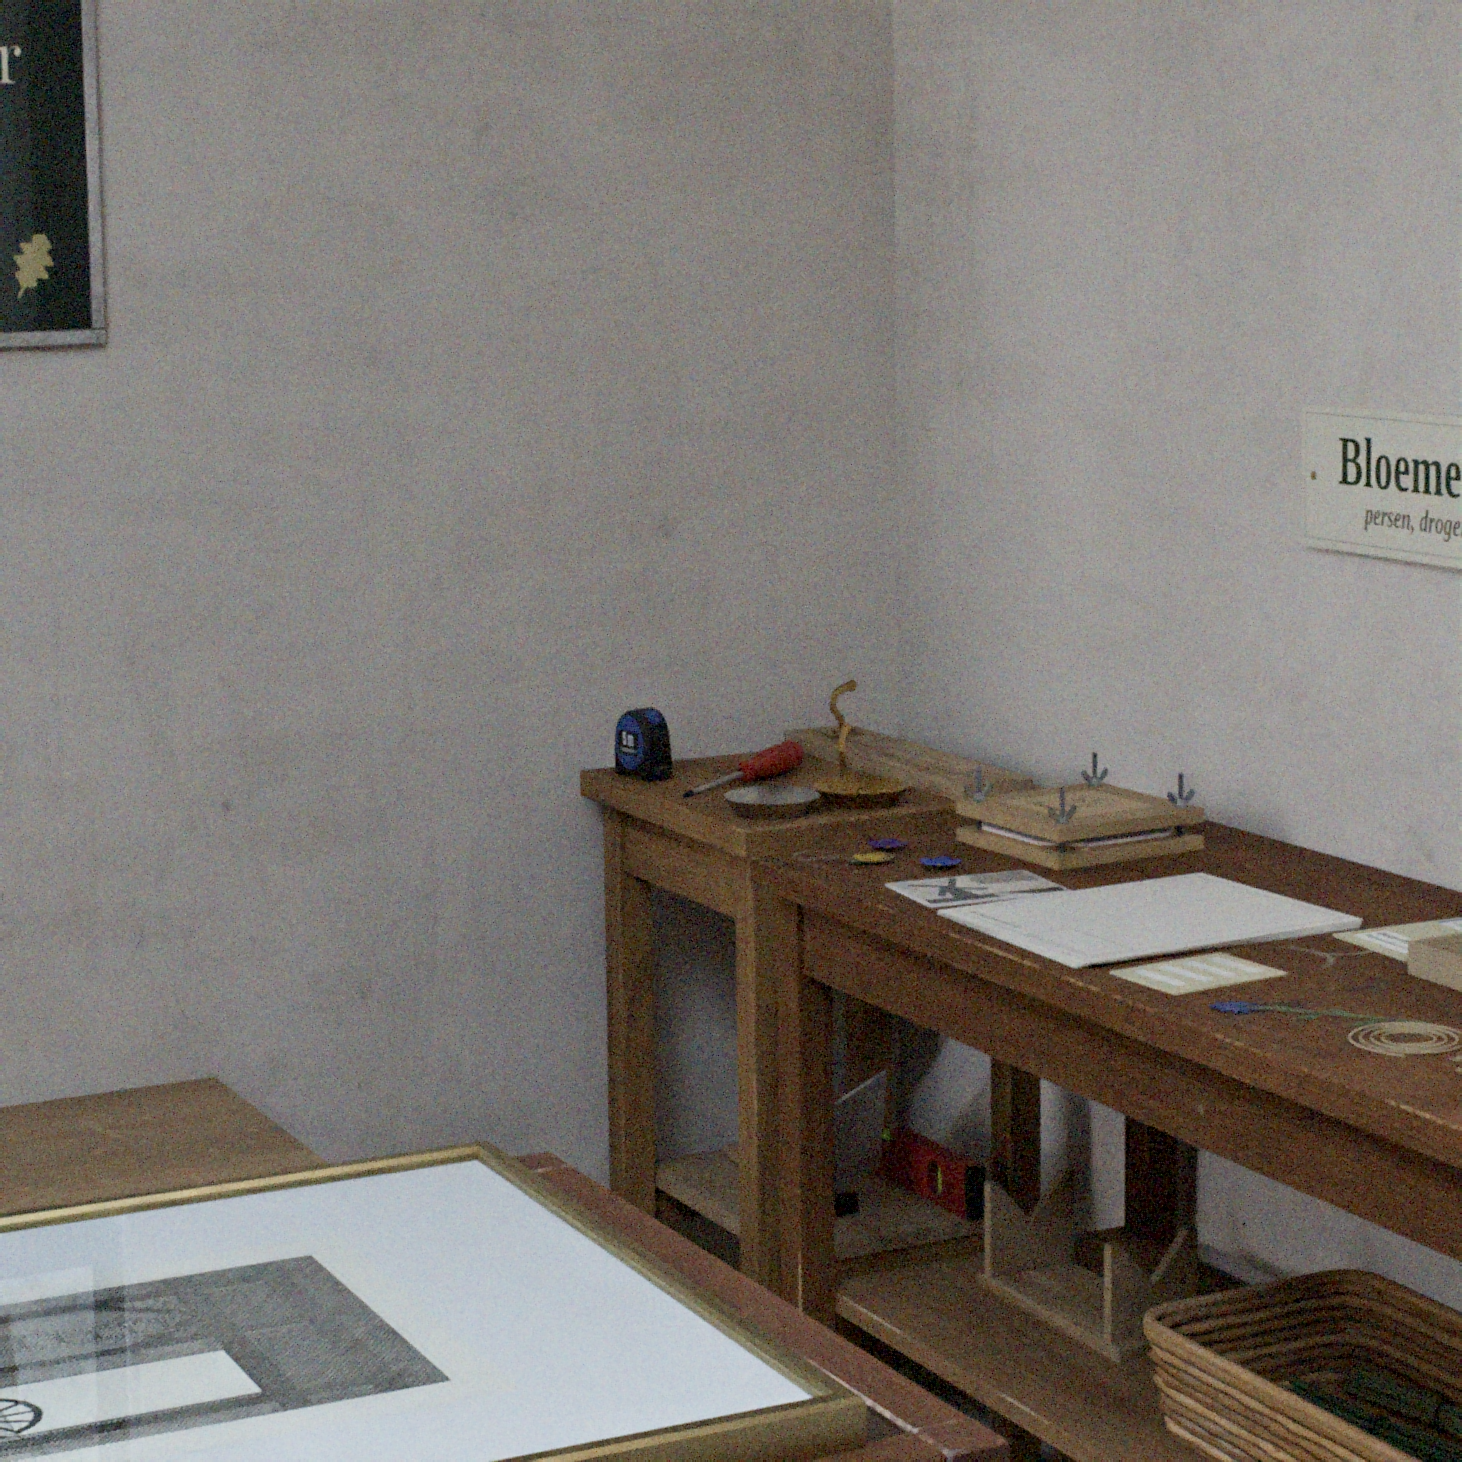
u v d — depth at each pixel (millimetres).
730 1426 1251
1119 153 3504
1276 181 3257
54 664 3527
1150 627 3508
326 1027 3712
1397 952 2813
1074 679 3651
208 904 3633
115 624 3554
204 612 3598
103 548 3539
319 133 3605
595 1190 1615
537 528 3770
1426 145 3045
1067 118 3590
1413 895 3046
